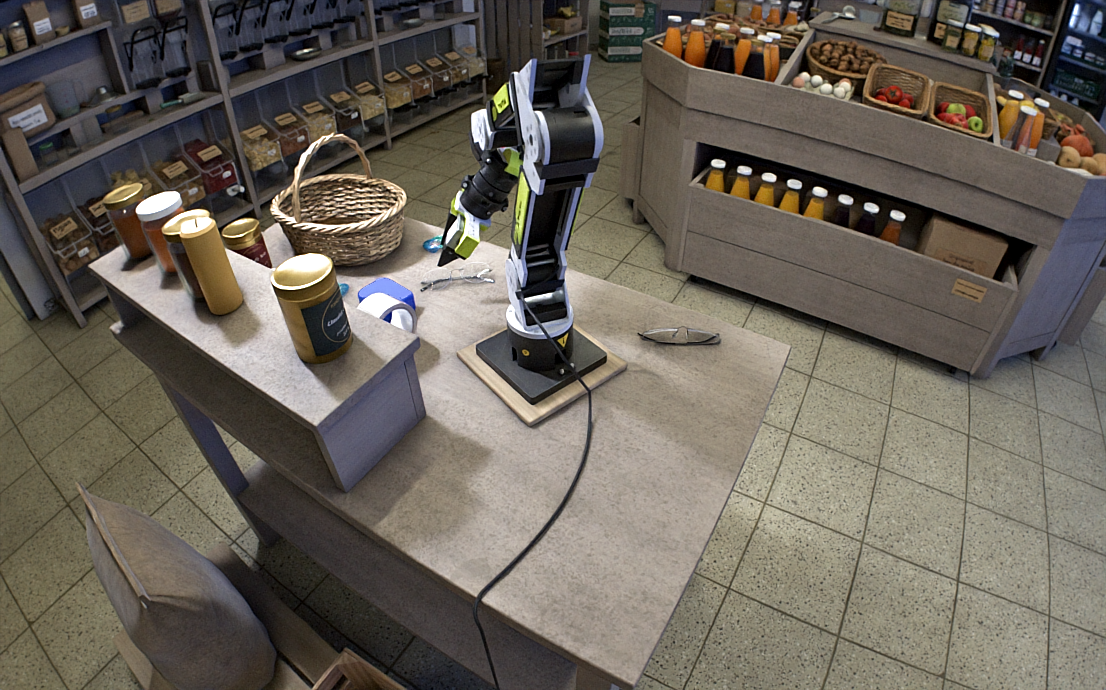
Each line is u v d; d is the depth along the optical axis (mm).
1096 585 1258
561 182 590
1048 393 1866
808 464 1659
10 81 1712
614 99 4286
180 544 962
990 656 1158
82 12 1779
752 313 2224
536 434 769
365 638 1256
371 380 650
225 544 1303
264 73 2606
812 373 1963
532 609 582
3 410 1754
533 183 598
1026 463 1618
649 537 650
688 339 919
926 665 1166
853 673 1173
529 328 781
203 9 2121
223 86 2371
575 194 640
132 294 779
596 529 658
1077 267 1670
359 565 1156
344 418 643
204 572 919
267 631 1142
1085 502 1479
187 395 818
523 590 599
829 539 1460
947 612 1265
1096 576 1279
